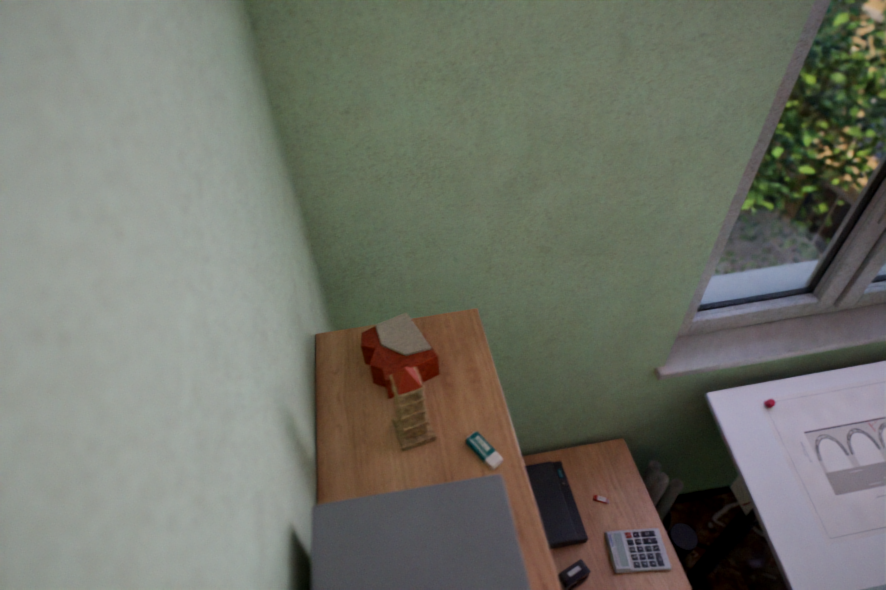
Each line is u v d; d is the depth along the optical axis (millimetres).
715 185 1199
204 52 544
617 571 1613
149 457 308
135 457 292
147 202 356
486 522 591
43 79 260
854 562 1485
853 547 1503
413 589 547
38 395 223
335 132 960
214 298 461
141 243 339
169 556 313
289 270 830
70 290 256
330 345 955
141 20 393
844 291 1717
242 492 458
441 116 973
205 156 496
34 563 206
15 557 197
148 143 372
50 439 226
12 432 205
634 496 1780
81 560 234
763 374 1825
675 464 2221
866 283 1684
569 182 1125
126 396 293
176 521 329
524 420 1770
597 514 1745
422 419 784
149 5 413
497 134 1018
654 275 1376
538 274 1301
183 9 496
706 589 2248
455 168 1054
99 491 255
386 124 966
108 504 261
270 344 636
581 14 889
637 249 1299
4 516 195
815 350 1713
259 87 811
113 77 334
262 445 539
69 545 228
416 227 1139
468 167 1058
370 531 589
